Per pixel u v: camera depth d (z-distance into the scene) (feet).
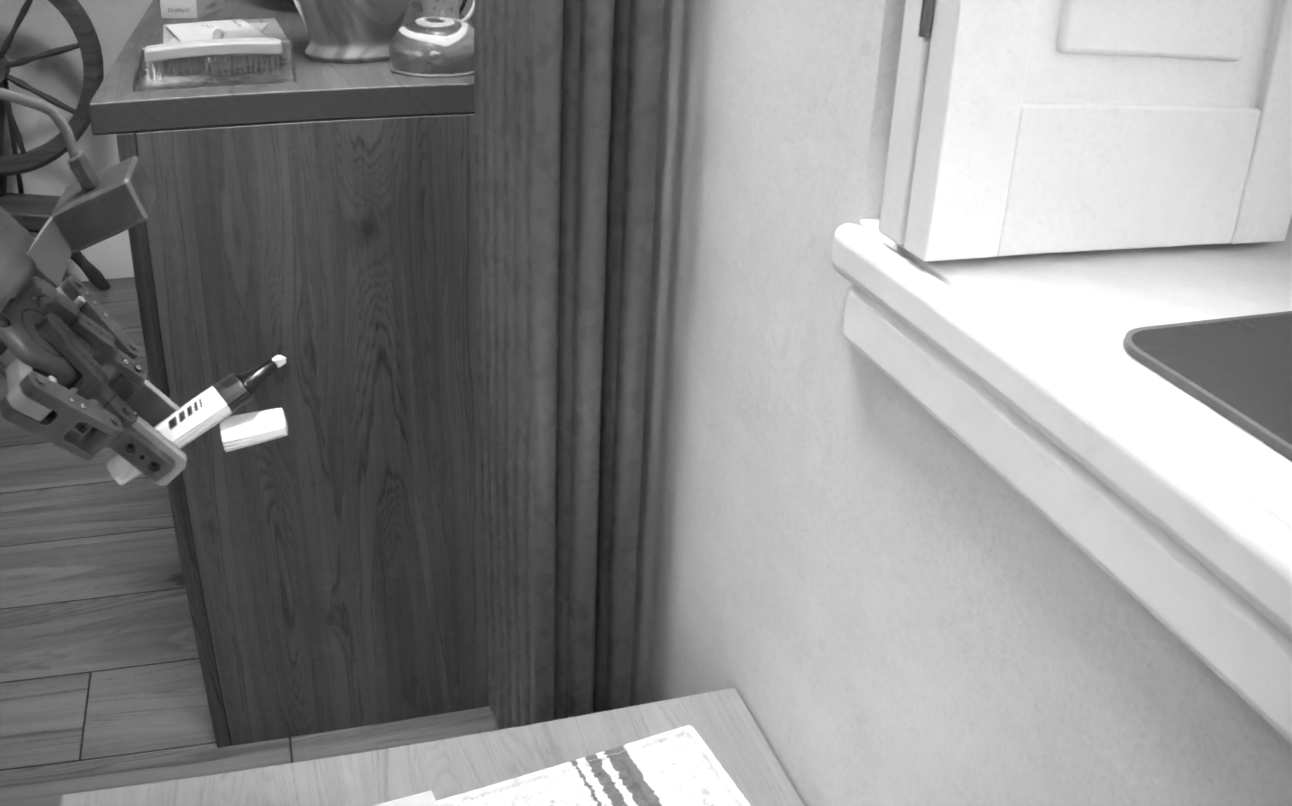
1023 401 1.602
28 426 1.709
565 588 3.506
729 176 2.729
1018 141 1.828
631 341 3.030
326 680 4.996
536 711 3.497
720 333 2.892
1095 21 1.781
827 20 2.172
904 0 1.970
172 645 5.582
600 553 3.505
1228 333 1.682
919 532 2.046
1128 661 1.523
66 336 1.805
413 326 4.403
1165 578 1.363
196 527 4.474
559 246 3.166
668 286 3.240
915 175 1.861
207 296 4.090
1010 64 1.756
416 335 4.424
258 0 5.955
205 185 3.915
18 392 1.671
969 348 1.721
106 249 9.871
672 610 3.510
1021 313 1.743
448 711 5.288
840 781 2.461
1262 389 1.503
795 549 2.580
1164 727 1.459
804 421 2.469
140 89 3.852
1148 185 1.953
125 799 2.510
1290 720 1.178
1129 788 1.535
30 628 5.601
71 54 9.120
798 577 2.579
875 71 2.023
